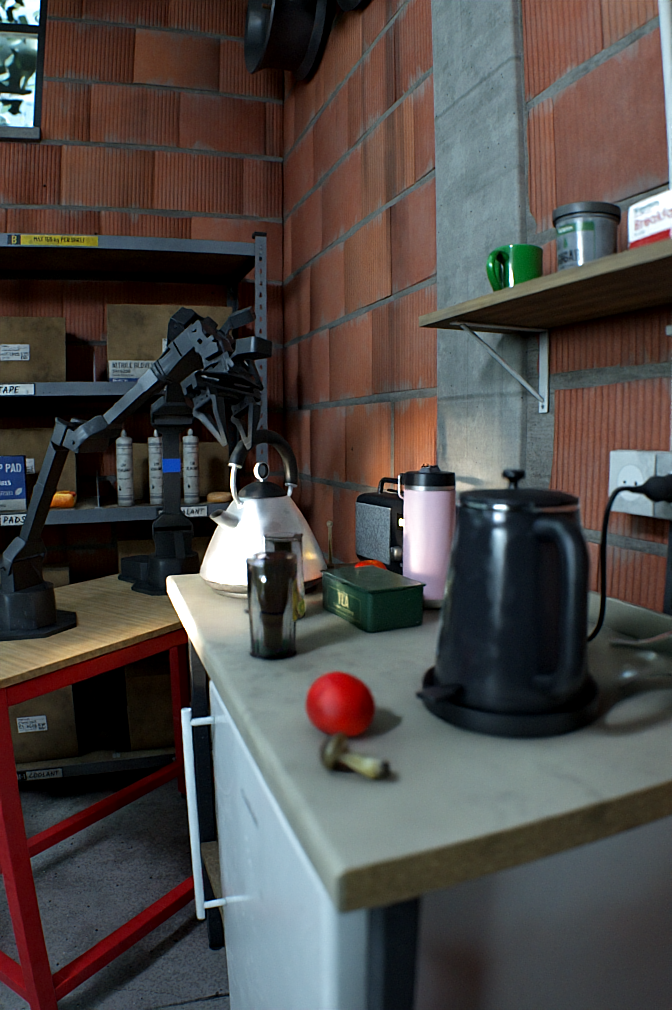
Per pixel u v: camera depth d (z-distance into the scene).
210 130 2.358
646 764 0.531
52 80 2.144
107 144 2.246
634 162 0.861
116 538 2.440
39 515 1.255
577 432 1.036
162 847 1.790
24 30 2.181
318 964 0.486
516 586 0.596
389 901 0.424
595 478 1.002
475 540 0.618
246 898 0.759
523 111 1.079
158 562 1.607
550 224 1.052
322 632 0.932
